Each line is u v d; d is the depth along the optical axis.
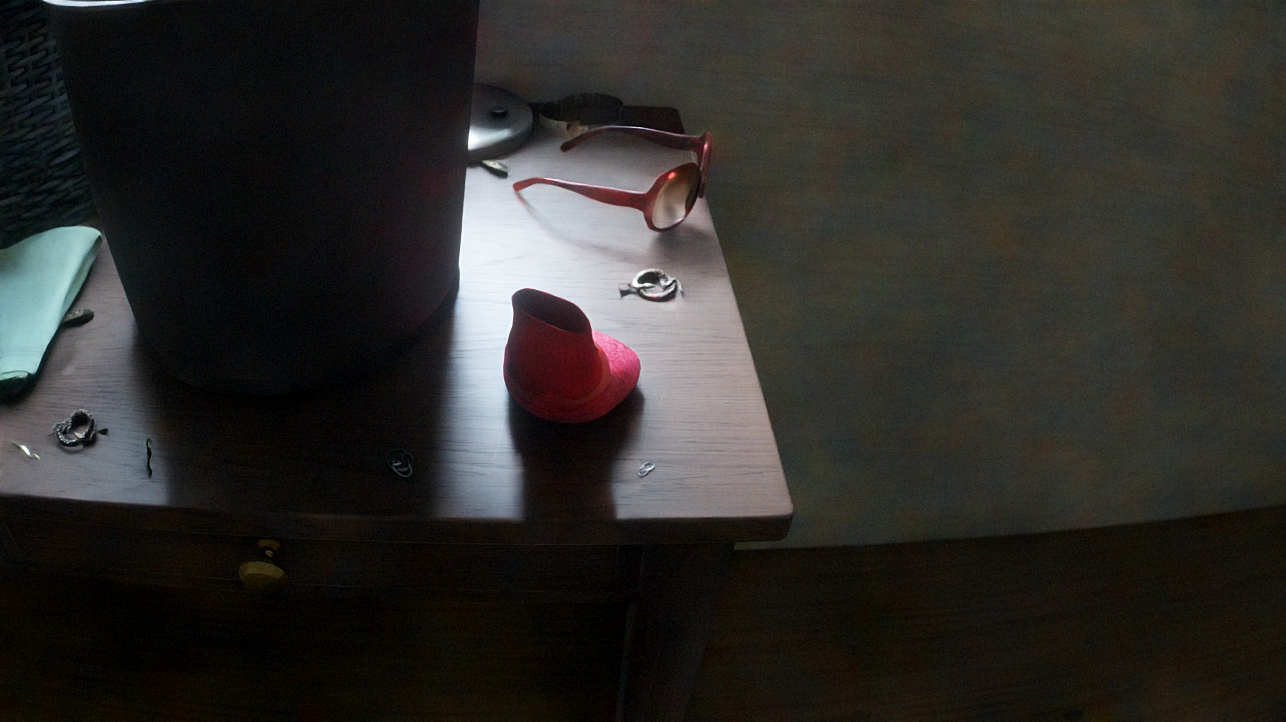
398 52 0.436
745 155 1.001
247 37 0.379
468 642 1.278
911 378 1.240
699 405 0.565
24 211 0.631
